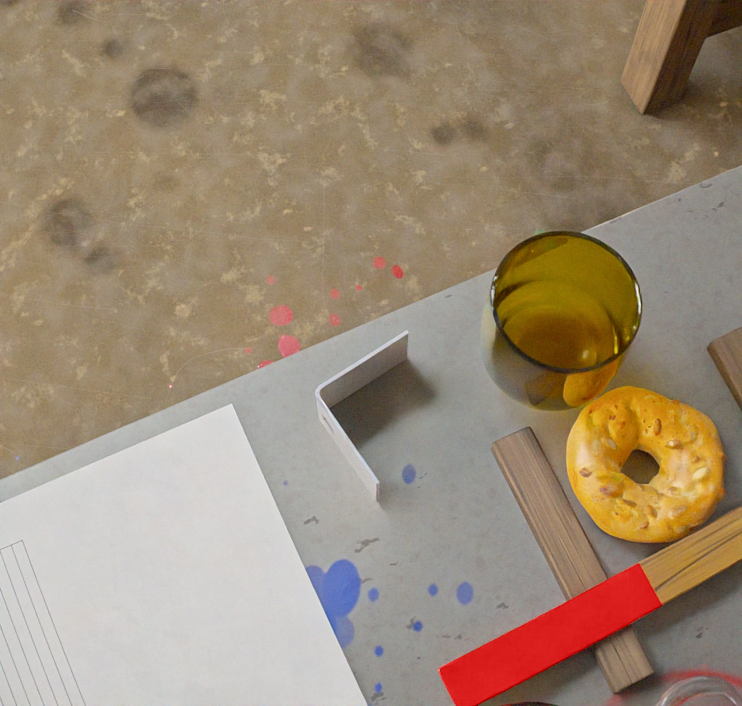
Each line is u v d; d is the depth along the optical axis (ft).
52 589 1.935
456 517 1.989
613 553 1.967
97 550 1.961
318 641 1.909
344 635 1.917
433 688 1.886
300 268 5.023
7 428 4.762
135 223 5.100
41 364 4.864
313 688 1.881
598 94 5.349
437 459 2.026
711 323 2.118
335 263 5.032
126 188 5.163
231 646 1.905
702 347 2.101
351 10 5.512
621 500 1.912
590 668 1.897
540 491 1.966
